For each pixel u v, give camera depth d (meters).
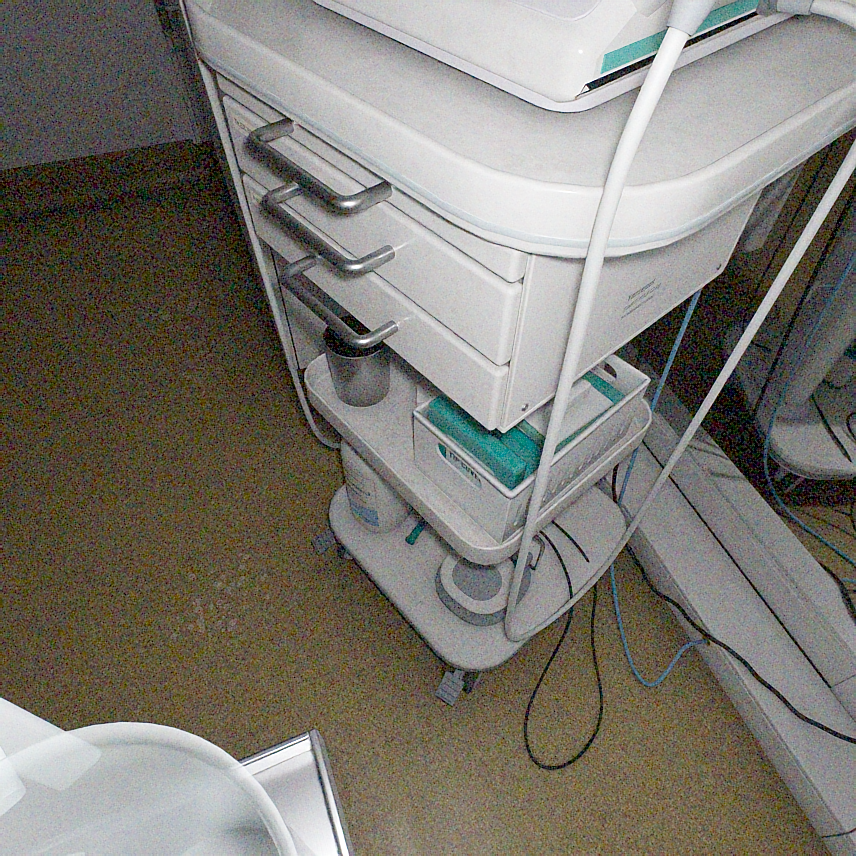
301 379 1.269
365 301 0.433
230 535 1.041
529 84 0.295
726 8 0.318
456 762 0.827
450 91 0.328
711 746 0.842
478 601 0.802
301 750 0.233
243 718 0.860
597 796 0.804
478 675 0.845
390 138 0.287
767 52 0.365
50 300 1.421
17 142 1.537
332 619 0.950
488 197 0.262
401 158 0.289
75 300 1.421
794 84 0.337
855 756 0.777
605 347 0.436
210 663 0.907
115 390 1.246
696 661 0.914
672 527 0.983
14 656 0.911
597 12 0.268
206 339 1.342
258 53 0.338
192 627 0.941
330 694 0.881
